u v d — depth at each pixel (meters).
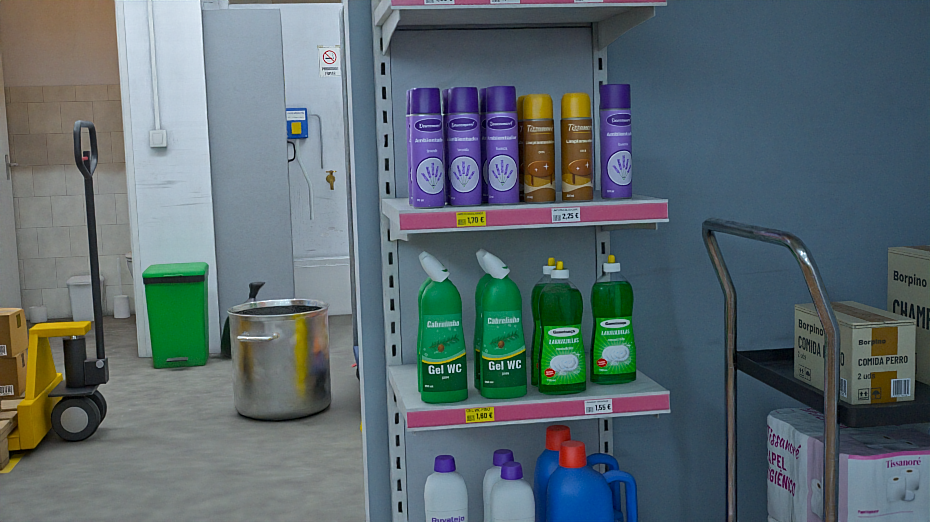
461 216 1.928
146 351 5.695
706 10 2.412
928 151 2.532
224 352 5.553
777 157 2.476
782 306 2.519
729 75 2.437
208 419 4.377
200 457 3.855
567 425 2.405
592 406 2.006
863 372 1.843
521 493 2.027
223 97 5.652
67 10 6.860
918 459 1.821
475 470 2.384
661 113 2.423
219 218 5.718
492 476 2.111
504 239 2.336
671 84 2.419
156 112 5.547
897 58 2.494
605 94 2.011
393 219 2.022
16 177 6.918
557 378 2.010
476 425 1.971
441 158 1.936
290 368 4.273
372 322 2.375
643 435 2.502
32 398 3.956
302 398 4.307
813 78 2.468
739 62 2.437
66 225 6.998
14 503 3.420
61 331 4.074
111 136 6.979
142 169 5.582
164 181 5.606
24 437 3.896
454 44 2.273
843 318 1.878
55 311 7.047
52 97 6.897
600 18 2.235
